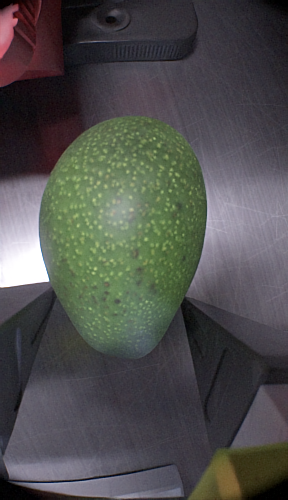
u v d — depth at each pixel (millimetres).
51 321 109
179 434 114
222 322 71
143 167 57
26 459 103
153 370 114
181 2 110
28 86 112
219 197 122
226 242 122
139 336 75
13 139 110
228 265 121
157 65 121
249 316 122
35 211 110
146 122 64
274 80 131
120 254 57
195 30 110
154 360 114
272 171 127
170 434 113
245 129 126
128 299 63
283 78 132
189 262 68
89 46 105
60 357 108
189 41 112
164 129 64
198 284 119
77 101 115
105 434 109
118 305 63
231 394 54
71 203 57
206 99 124
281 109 130
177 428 114
